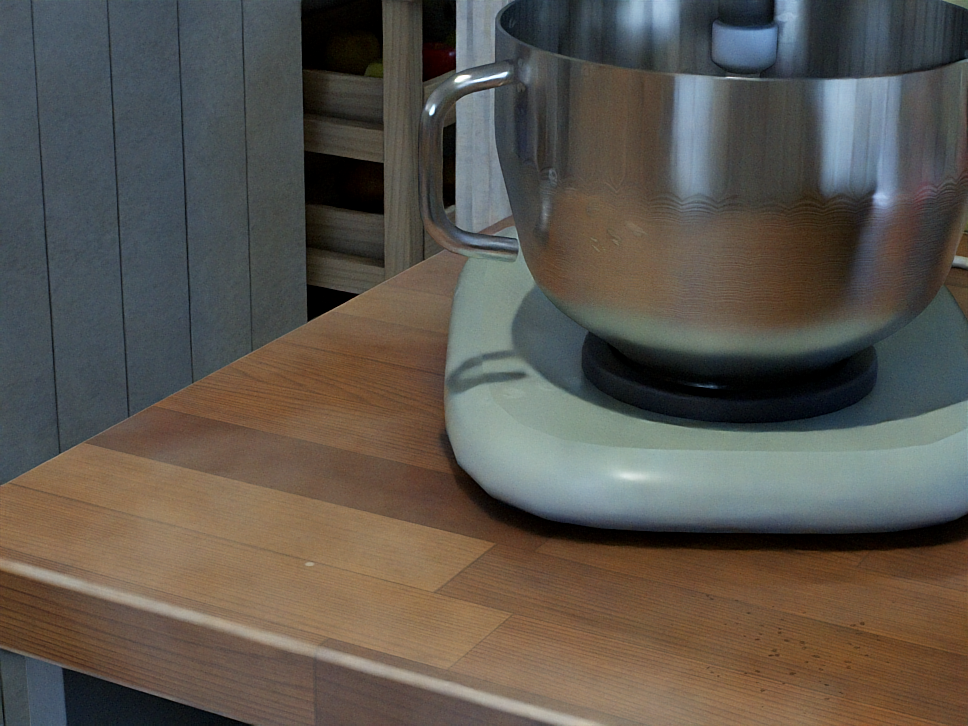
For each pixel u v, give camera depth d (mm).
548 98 837
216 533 866
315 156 3050
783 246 819
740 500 844
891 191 820
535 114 846
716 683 757
